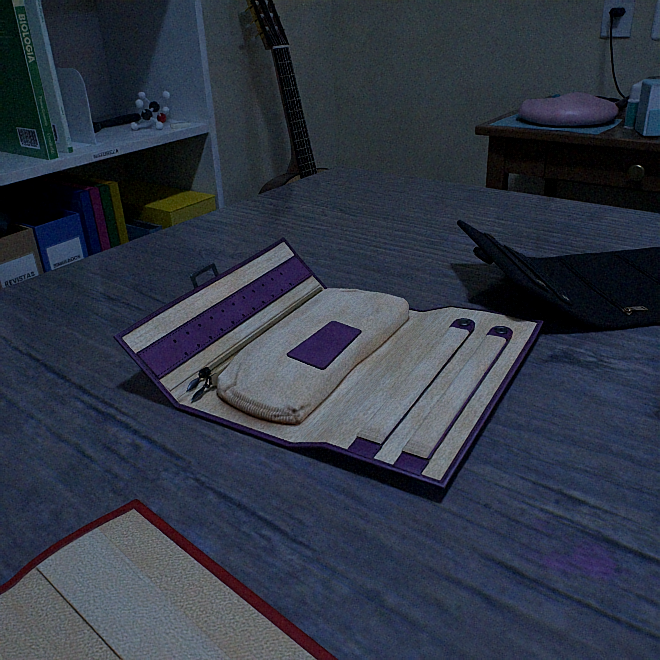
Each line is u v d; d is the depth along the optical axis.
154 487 0.441
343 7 2.051
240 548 0.390
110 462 0.467
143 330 0.543
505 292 0.698
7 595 0.361
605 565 0.367
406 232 0.881
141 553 0.384
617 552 0.375
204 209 1.393
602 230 0.860
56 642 0.333
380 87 2.089
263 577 0.369
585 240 0.829
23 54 1.015
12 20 0.996
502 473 0.440
